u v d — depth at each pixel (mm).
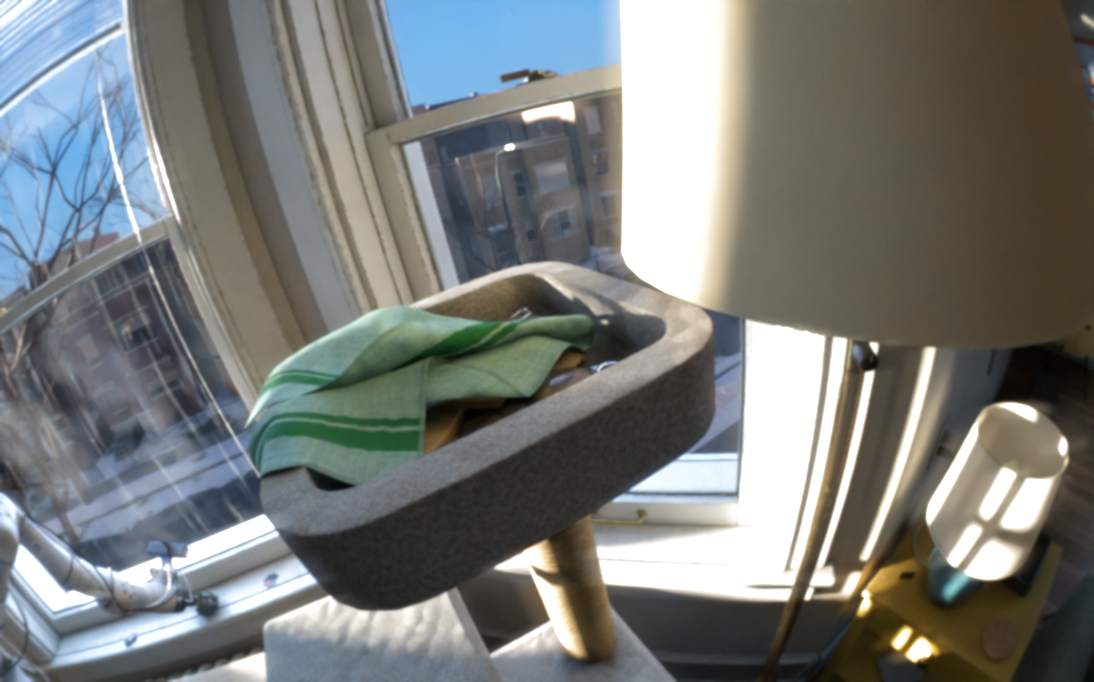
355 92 651
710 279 197
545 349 334
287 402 278
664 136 203
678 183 201
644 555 845
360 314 704
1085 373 1337
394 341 304
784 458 627
